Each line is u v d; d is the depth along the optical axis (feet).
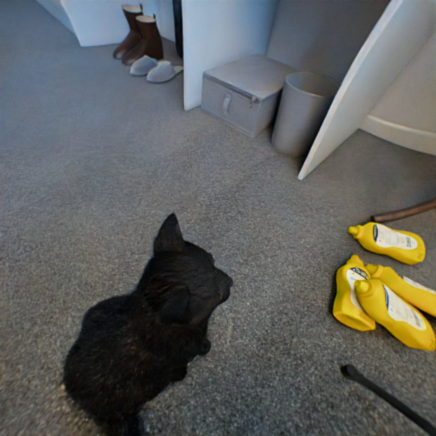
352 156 3.232
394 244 2.157
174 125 3.312
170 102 3.693
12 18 4.615
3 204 2.268
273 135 3.134
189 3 2.658
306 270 2.109
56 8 4.879
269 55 4.117
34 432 1.398
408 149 3.442
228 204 2.508
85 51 4.581
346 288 1.833
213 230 2.287
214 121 3.459
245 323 1.794
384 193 2.826
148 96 3.760
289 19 3.673
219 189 2.631
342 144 3.391
